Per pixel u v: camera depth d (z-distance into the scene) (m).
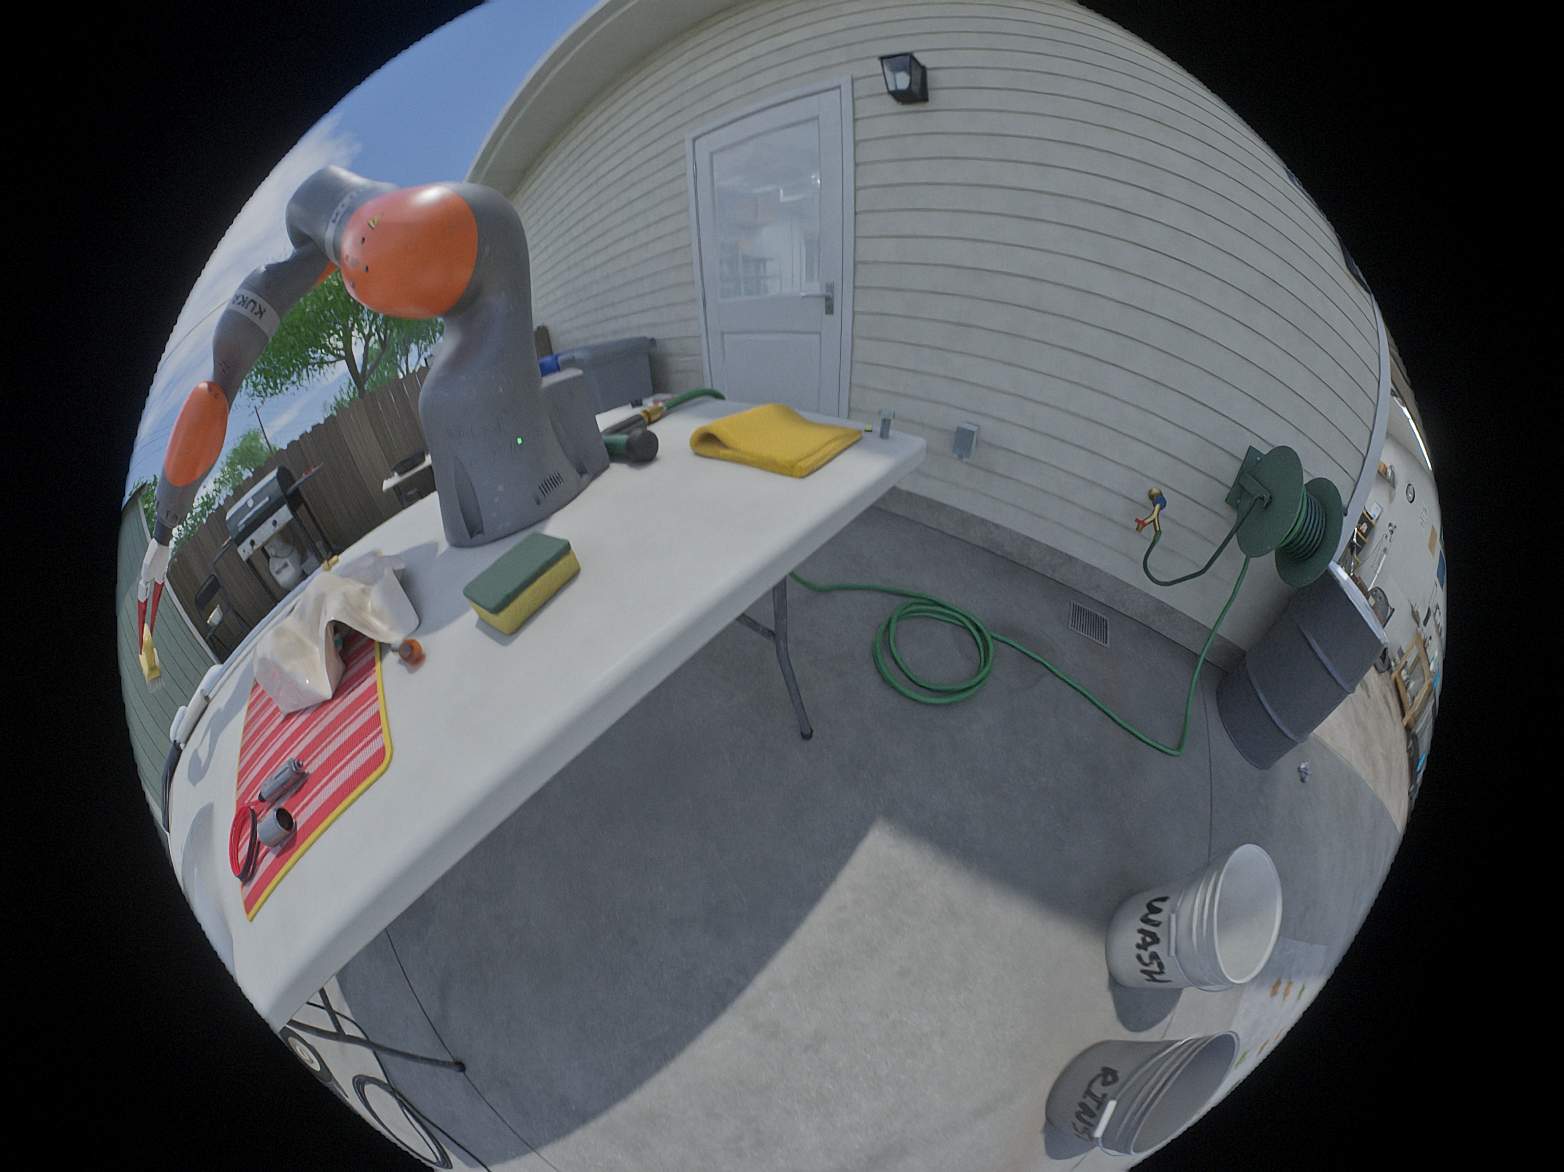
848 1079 0.338
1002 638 1.158
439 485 0.326
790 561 0.348
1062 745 0.861
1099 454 1.019
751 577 0.308
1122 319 0.693
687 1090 0.314
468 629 0.257
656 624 0.259
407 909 0.472
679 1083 0.325
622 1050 0.367
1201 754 0.715
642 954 0.545
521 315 0.300
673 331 1.942
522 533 0.370
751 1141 0.219
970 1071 0.304
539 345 2.801
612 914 0.605
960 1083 0.287
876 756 0.906
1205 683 0.910
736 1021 0.447
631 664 0.237
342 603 0.196
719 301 1.634
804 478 0.428
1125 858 0.579
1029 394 1.078
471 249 0.189
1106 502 1.087
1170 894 0.356
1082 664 1.065
